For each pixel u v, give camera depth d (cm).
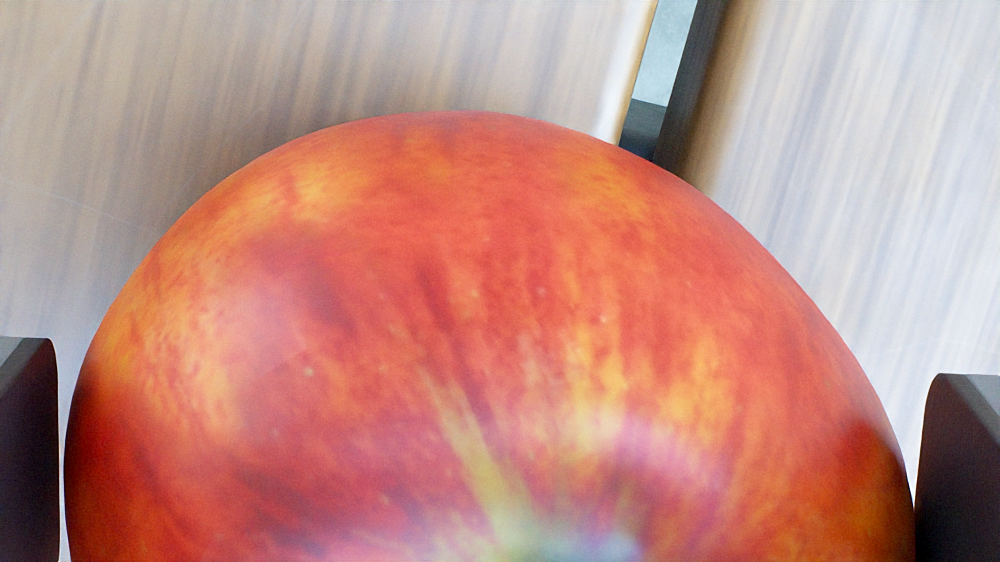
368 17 17.5
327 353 12.8
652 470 12.8
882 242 18.6
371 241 13.2
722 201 18.3
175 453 13.0
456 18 17.6
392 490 12.6
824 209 18.5
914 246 18.7
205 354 13.1
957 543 14.0
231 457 12.8
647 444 12.8
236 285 13.3
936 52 18.1
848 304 18.8
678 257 13.6
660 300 13.2
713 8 18.5
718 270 13.8
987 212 18.6
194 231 14.2
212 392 13.0
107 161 17.7
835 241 18.6
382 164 13.9
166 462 13.0
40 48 17.3
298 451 12.6
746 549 12.9
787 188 18.4
